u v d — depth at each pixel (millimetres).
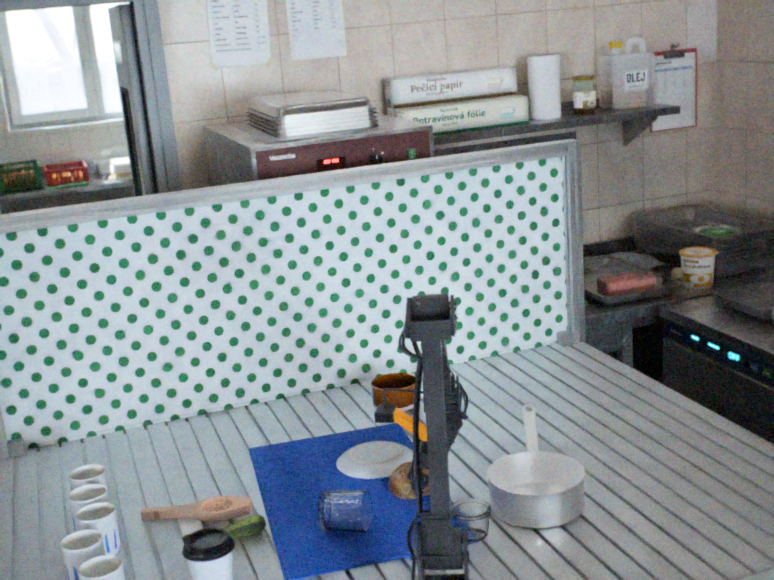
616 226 4215
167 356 2704
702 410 2525
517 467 2197
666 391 2662
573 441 2424
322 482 2299
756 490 2109
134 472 2471
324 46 3636
